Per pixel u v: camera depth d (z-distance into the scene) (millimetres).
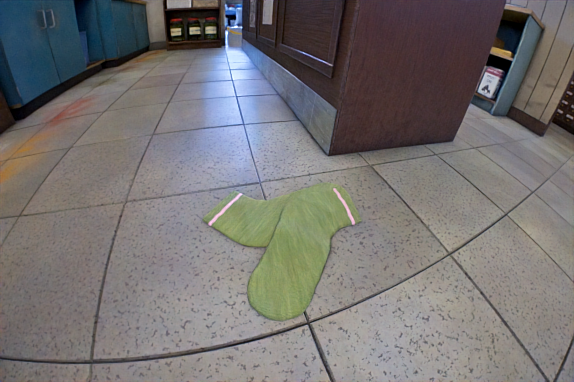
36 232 251
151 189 405
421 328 245
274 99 915
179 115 706
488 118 1277
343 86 471
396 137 642
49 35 669
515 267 325
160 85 997
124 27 1441
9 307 139
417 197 484
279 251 323
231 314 246
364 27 400
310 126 666
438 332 239
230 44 2523
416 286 301
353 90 487
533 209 485
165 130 611
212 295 262
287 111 815
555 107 1095
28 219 264
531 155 854
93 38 1201
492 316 249
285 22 761
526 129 1315
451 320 252
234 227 355
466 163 658
